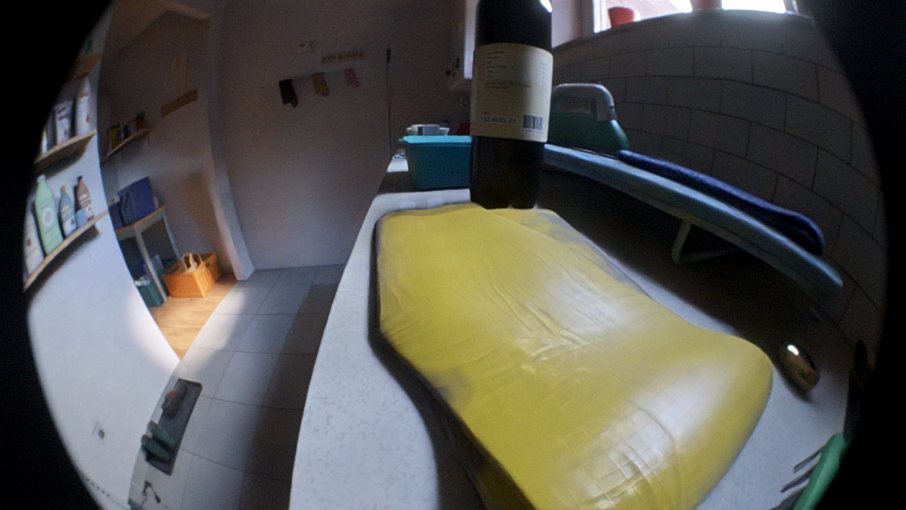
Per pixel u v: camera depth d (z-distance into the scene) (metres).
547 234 0.224
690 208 0.162
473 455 0.069
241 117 1.209
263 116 1.259
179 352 0.927
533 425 0.066
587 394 0.072
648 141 0.479
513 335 0.106
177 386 0.701
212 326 1.179
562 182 0.497
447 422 0.083
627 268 0.195
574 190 0.440
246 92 1.132
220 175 1.286
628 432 0.051
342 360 0.112
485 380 0.090
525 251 0.172
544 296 0.130
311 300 1.517
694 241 0.264
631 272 0.189
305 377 1.016
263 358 1.064
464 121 1.565
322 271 1.824
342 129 1.446
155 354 0.637
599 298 0.128
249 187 1.469
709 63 0.239
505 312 0.119
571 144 0.456
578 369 0.085
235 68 1.009
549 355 0.095
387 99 1.360
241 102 1.156
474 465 0.065
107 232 0.379
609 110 0.376
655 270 0.193
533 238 0.194
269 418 0.792
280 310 1.403
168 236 1.347
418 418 0.089
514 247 0.178
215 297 1.429
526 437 0.062
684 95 0.335
